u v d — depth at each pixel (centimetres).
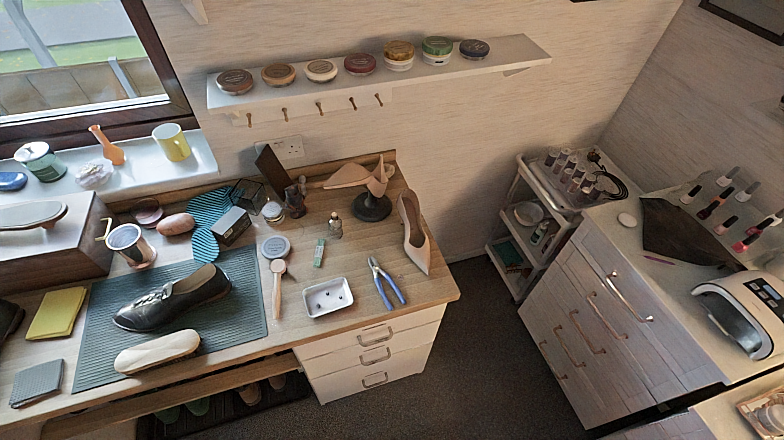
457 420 160.7
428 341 132.6
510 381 171.7
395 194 123.3
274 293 95.8
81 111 112.6
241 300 97.1
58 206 92.0
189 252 106.5
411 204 107.9
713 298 100.3
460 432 157.8
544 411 163.9
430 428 158.5
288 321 94.0
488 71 98.8
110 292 97.5
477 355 179.0
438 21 100.4
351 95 107.5
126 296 97.0
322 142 119.8
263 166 110.0
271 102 86.4
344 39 96.3
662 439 111.0
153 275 101.1
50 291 97.6
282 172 118.8
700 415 95.9
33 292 97.3
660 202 121.1
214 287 92.5
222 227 104.9
